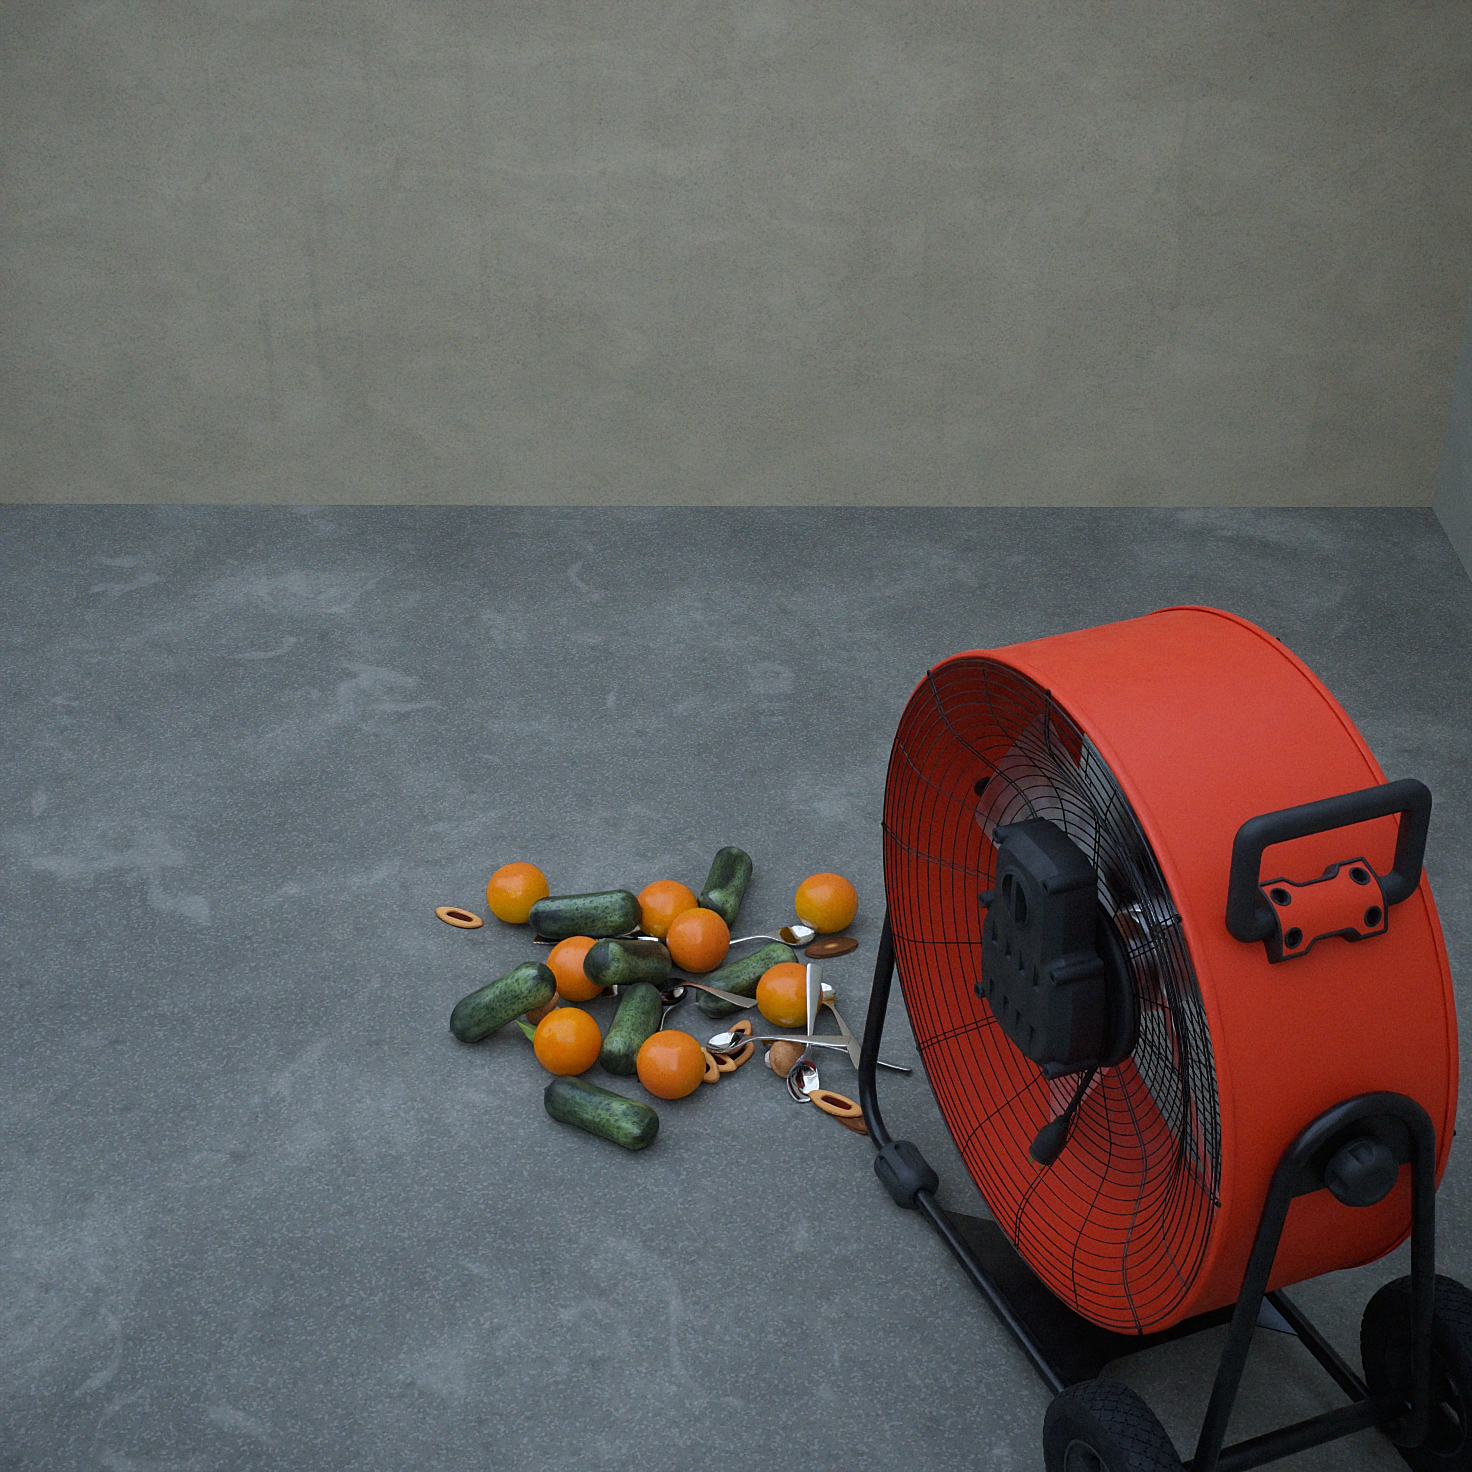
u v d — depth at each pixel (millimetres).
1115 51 3576
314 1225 2554
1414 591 3740
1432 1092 2000
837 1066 2774
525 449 3935
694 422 3907
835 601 3713
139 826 3190
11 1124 2691
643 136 3649
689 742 3367
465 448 3935
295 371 3862
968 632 3631
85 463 3954
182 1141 2666
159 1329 2429
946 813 2364
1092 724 2006
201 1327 2432
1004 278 3770
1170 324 3811
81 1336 2422
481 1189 2601
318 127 3644
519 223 3725
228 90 3615
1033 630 3636
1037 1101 2511
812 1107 2714
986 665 2312
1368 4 3538
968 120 3633
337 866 3112
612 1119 2631
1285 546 3867
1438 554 3844
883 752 3345
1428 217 3714
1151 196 3697
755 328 3818
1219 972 1916
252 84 3609
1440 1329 2170
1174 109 3623
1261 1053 1927
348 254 3754
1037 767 2188
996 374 3859
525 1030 2783
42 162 3677
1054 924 2112
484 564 3815
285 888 3071
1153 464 3945
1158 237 3733
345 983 2905
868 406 3891
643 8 3544
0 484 3976
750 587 3751
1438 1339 2175
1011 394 3878
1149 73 3594
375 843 3157
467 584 3759
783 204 3706
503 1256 2515
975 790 2491
